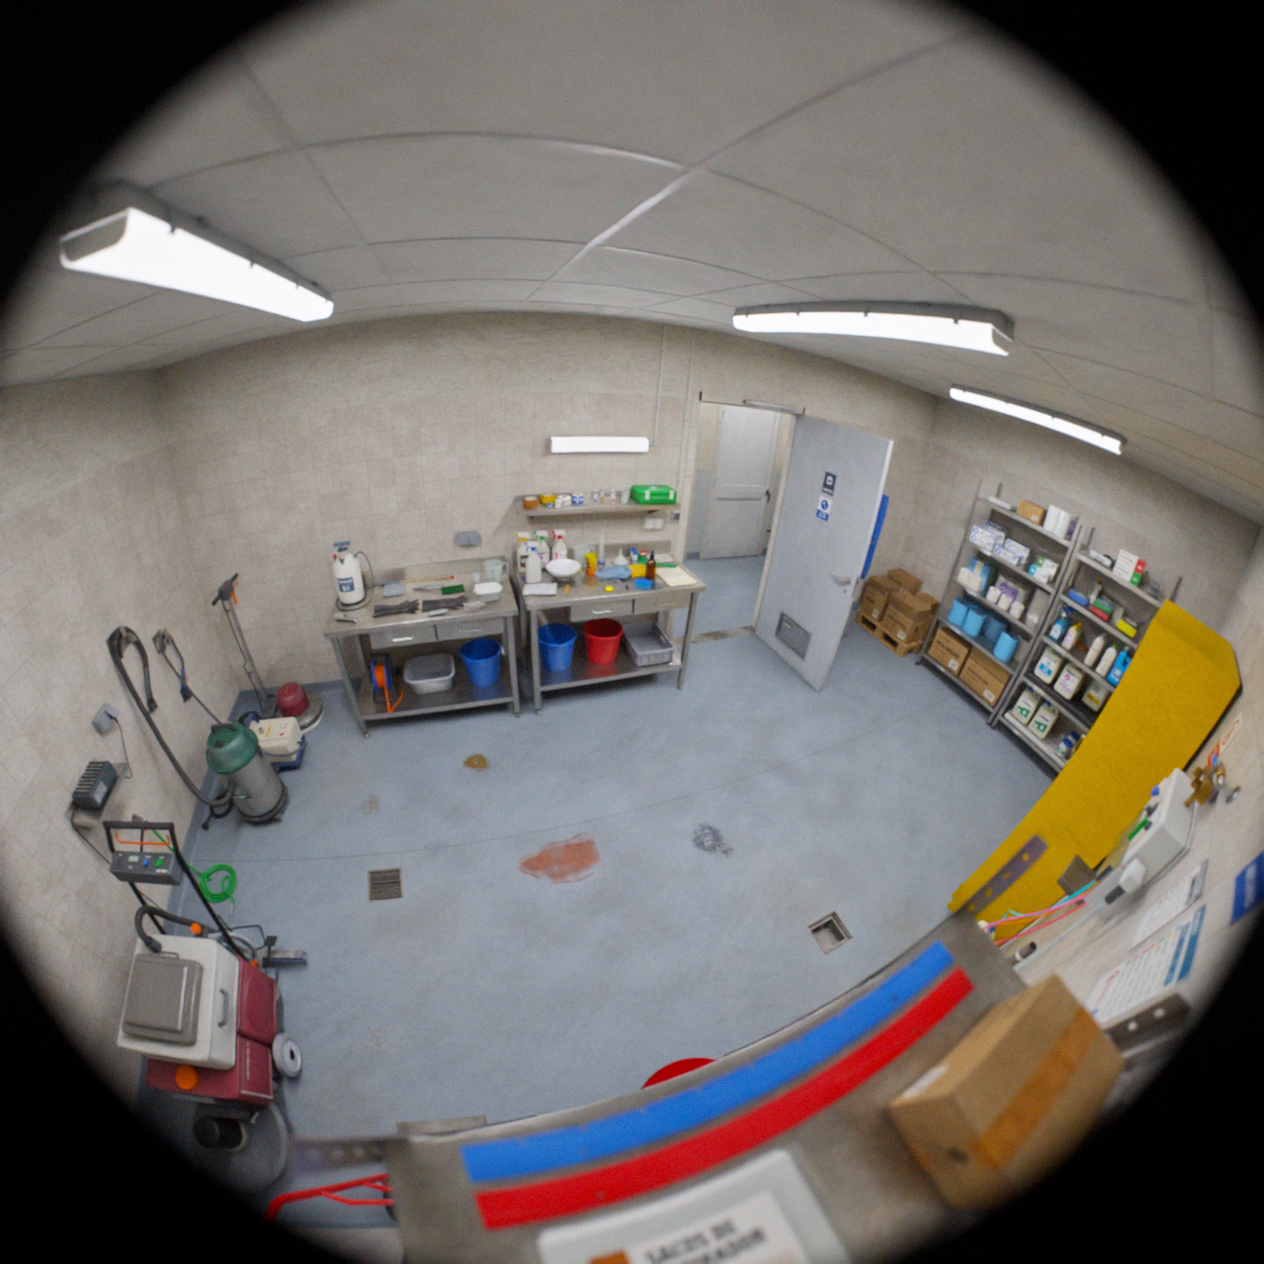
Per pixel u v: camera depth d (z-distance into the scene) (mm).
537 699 3115
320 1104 843
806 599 3603
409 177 459
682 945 1812
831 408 3389
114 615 1359
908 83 168
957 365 1663
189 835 1677
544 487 2976
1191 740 745
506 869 2114
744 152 400
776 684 3675
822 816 2511
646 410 2933
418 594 2758
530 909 1929
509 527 3030
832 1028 386
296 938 1492
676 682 3626
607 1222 178
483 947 1712
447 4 121
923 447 3974
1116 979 337
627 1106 314
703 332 2752
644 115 332
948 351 1427
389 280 1166
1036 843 417
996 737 3091
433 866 2055
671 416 3012
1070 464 2517
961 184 302
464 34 162
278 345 1860
